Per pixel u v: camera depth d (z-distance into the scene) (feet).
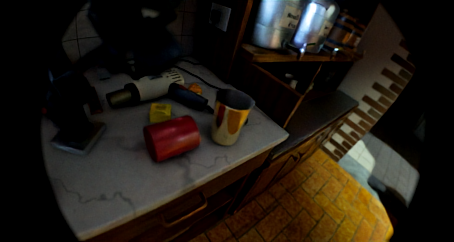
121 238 1.110
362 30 3.754
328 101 4.323
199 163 1.262
